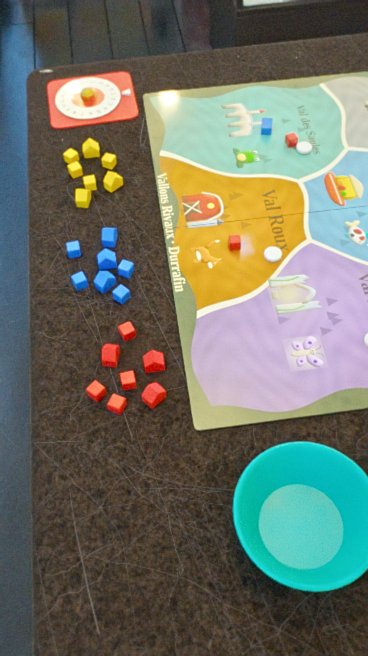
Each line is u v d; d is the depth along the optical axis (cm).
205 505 41.5
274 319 49.6
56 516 41.3
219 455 43.5
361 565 36.1
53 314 50.6
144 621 37.6
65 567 39.5
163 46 269.5
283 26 205.3
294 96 65.6
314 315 49.8
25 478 161.1
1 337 186.0
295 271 52.3
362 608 37.8
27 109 66.4
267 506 41.0
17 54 268.5
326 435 44.2
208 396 45.9
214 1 234.4
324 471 40.8
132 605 38.1
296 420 44.9
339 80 67.0
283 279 51.9
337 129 62.5
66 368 47.7
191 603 38.1
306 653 36.5
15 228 210.9
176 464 43.2
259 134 62.3
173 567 39.3
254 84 67.0
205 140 62.0
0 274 199.7
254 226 55.3
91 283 52.3
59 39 274.3
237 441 44.1
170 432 44.5
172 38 272.8
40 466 43.3
